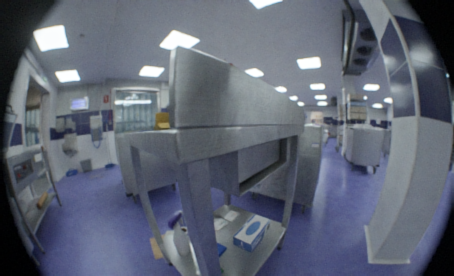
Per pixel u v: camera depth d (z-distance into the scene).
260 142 0.274
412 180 0.267
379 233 0.456
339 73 3.027
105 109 2.748
